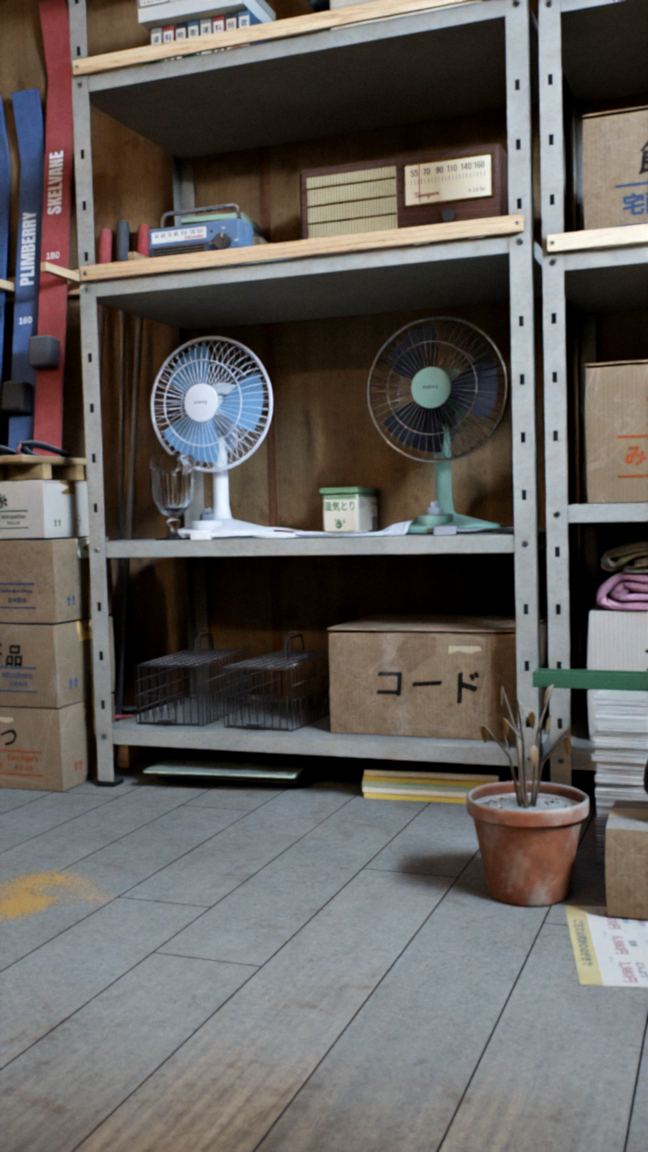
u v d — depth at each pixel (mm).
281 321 2540
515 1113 1001
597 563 2333
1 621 2248
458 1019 1188
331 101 2268
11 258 2811
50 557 2199
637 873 1447
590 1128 973
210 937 1438
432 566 2476
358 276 2077
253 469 2613
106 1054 1131
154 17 2370
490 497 2421
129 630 2756
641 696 1659
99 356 2645
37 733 2231
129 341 2707
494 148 2126
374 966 1333
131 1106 1030
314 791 2180
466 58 2070
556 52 1868
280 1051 1128
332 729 2145
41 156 2749
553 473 1911
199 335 2641
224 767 2232
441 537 1990
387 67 2102
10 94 2783
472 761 1994
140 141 2665
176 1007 1235
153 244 2297
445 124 2407
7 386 2676
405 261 1982
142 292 2172
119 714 2521
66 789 2234
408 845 1811
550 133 1879
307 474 2566
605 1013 1193
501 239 1921
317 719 2289
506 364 2392
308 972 1320
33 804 2136
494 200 2132
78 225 2207
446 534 2034
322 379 2540
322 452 2550
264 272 2078
